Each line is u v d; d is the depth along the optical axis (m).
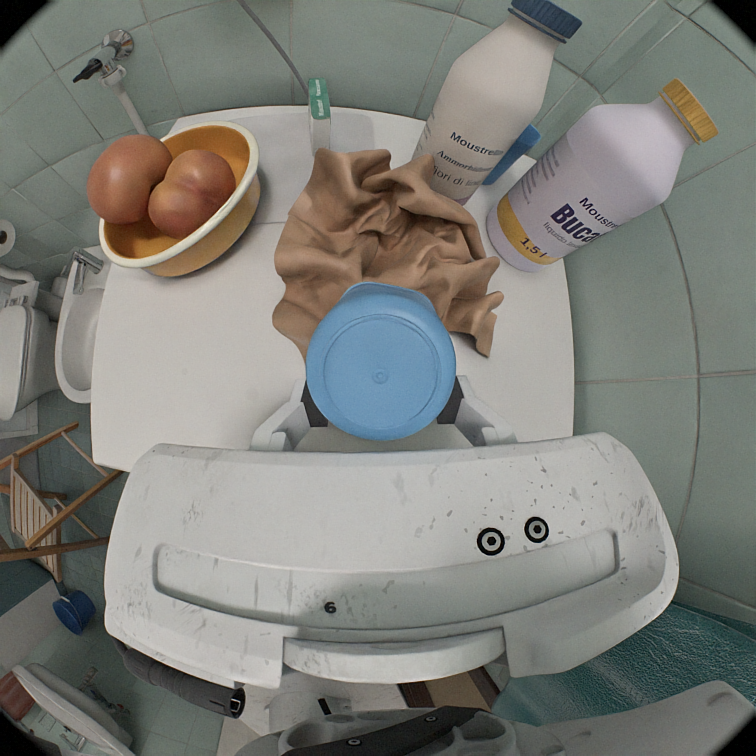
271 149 0.247
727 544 0.082
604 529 0.062
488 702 0.292
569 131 0.137
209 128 0.173
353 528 0.068
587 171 0.137
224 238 0.203
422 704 0.718
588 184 0.145
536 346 0.297
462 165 0.186
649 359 0.208
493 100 0.115
